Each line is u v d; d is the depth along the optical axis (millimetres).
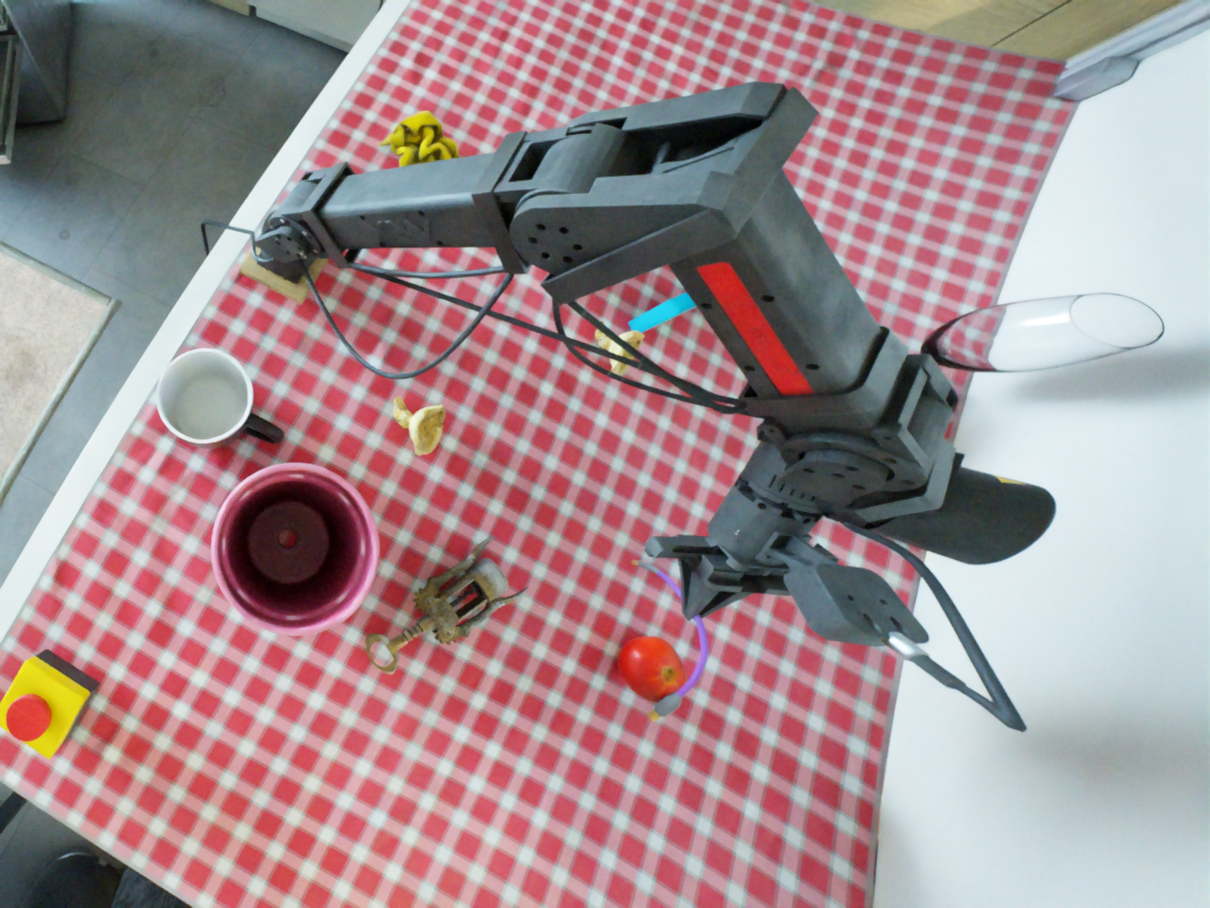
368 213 410
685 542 419
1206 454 476
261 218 646
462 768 507
